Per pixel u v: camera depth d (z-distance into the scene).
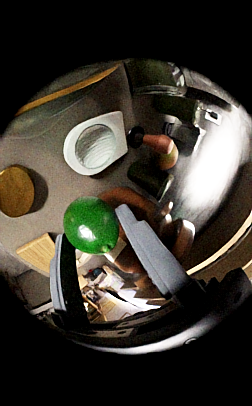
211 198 0.287
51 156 0.074
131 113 0.117
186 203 0.366
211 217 0.304
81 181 0.148
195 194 0.330
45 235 0.114
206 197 0.302
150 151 0.282
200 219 0.341
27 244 0.073
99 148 0.127
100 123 0.082
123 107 0.095
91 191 0.186
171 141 0.132
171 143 0.135
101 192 0.213
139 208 0.175
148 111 0.137
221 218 0.243
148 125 0.179
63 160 0.094
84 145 0.101
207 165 0.258
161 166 0.279
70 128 0.069
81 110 0.057
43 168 0.072
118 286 1.446
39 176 0.072
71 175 0.123
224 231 0.187
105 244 0.055
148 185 0.226
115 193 0.194
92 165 0.130
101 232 0.054
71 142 0.072
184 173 0.333
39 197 0.086
